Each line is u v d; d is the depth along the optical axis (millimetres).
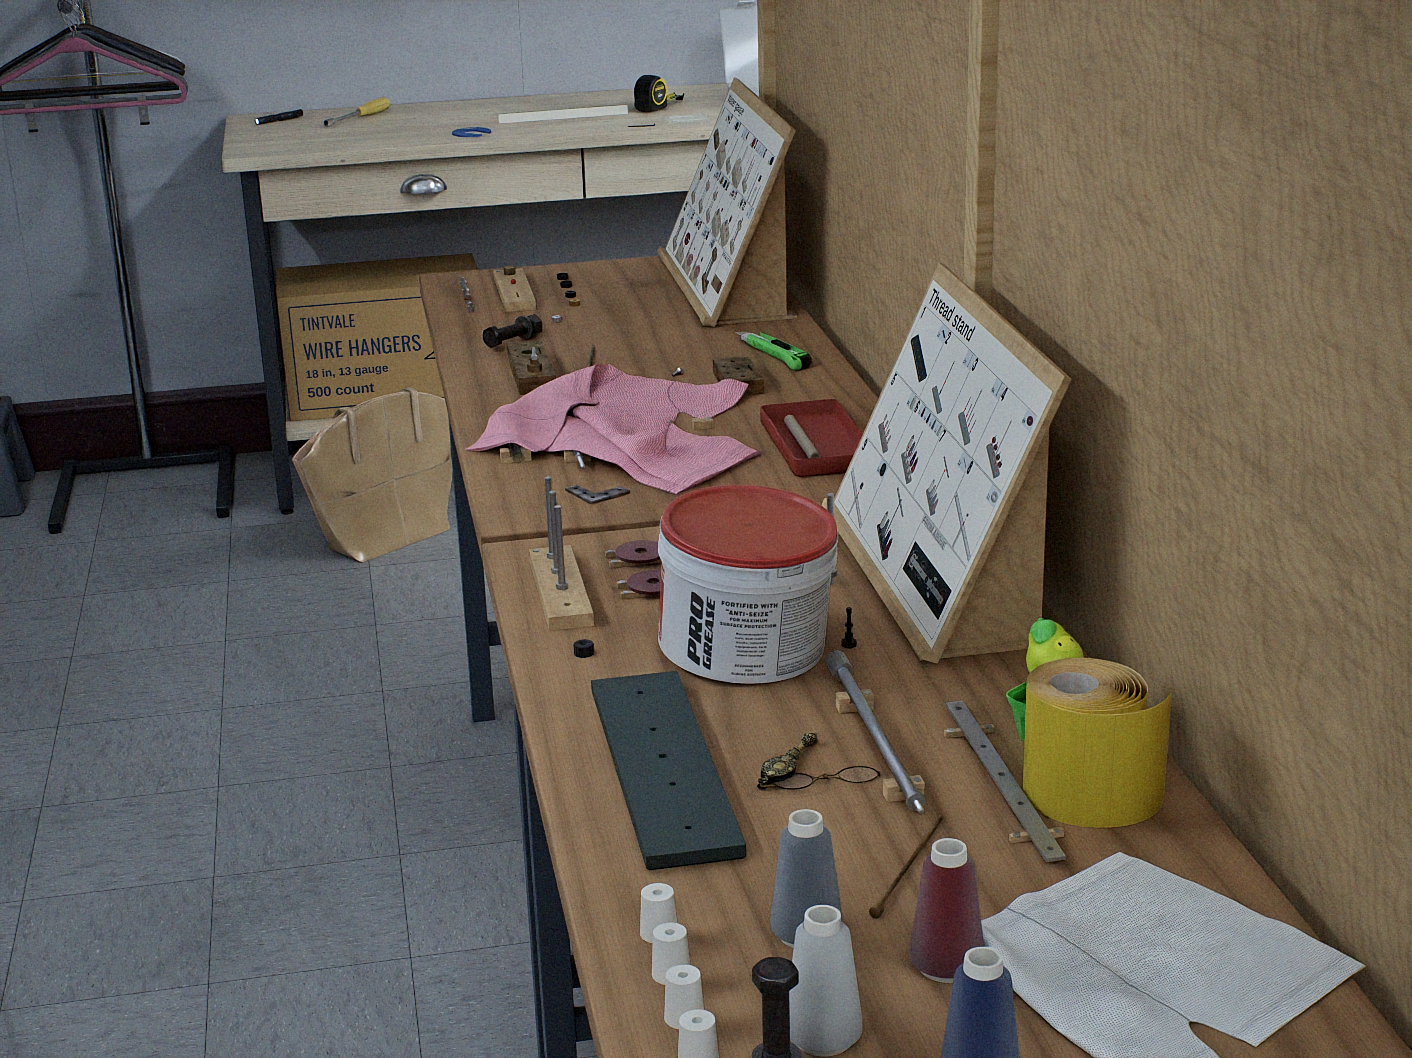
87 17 4756
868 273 3083
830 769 1996
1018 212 2385
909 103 2780
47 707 4016
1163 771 1897
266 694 4040
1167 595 2055
